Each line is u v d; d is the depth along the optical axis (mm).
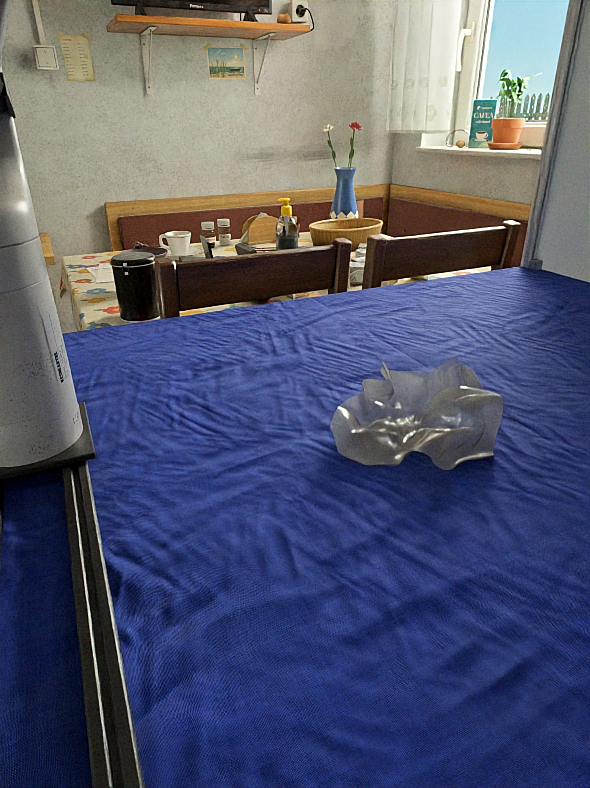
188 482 451
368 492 436
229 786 244
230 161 2139
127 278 1004
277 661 300
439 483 445
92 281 1326
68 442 454
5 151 393
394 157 2425
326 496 432
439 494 432
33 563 370
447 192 2126
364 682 288
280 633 317
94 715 254
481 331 764
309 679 290
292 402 578
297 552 376
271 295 987
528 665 296
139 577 357
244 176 2187
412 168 2327
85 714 275
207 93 2002
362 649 306
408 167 2350
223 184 2165
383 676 291
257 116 2111
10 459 427
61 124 1850
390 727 267
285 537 390
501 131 1879
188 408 569
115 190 2007
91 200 1987
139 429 531
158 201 2056
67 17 1736
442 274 1338
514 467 464
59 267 2037
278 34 1893
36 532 398
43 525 405
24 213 379
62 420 443
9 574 361
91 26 1772
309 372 647
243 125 2103
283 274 975
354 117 2278
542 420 536
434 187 2224
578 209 973
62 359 436
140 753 257
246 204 2204
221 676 293
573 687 284
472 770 248
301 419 545
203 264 898
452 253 1113
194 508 421
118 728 248
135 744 242
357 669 295
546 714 271
